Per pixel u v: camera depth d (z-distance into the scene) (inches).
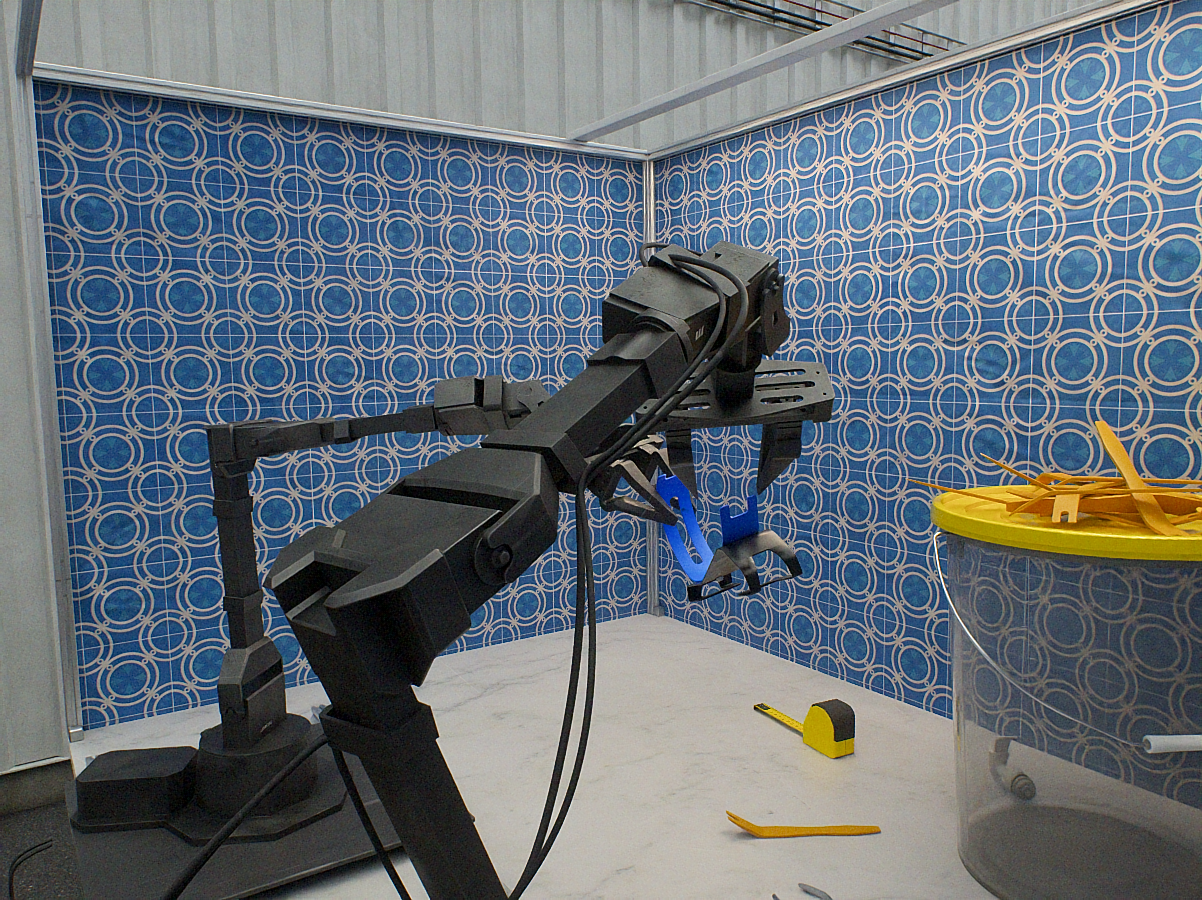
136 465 53.77
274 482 58.33
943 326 51.60
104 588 53.33
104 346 52.36
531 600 69.85
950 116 50.29
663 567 75.18
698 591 35.01
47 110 49.93
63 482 51.09
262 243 56.78
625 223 72.01
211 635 56.90
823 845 39.60
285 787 40.67
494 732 52.19
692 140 67.45
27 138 49.03
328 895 36.43
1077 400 45.54
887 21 44.84
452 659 65.12
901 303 53.85
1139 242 42.58
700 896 35.99
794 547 62.57
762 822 41.64
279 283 57.54
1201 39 39.86
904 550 54.94
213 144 54.76
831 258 58.03
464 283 64.66
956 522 34.74
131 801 40.14
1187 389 41.33
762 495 64.82
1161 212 41.70
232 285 55.98
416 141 61.86
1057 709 31.64
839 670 59.96
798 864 38.15
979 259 49.45
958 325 50.81
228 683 39.83
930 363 52.49
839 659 59.89
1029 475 47.95
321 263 58.91
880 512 56.24
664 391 20.72
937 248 51.57
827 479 59.64
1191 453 41.38
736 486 67.03
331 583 16.18
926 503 53.40
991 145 48.40
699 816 42.27
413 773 16.10
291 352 58.29
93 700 53.47
